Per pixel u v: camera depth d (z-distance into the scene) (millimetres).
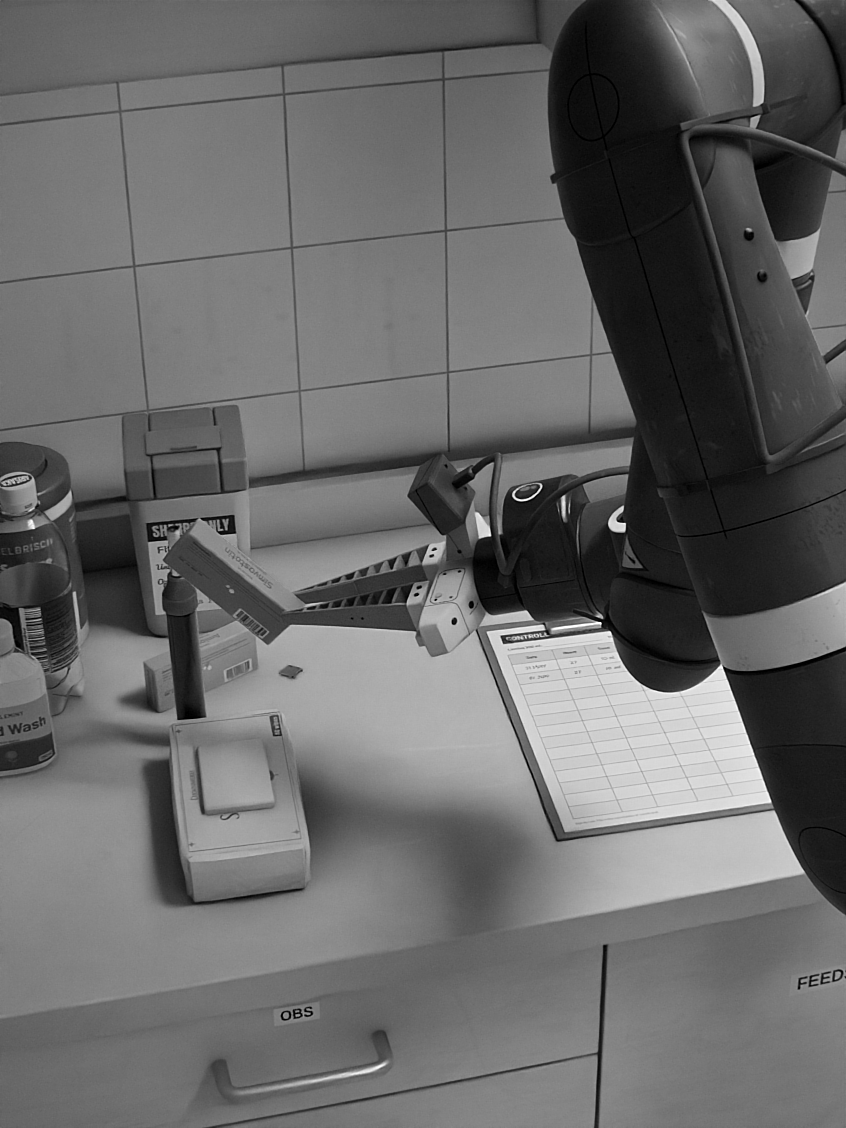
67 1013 1408
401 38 1758
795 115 1024
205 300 1837
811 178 1088
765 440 944
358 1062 1535
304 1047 1512
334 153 1793
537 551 1404
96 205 1762
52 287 1792
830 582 955
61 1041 1421
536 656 1773
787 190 1085
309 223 1823
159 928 1476
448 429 1974
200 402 1890
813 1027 1650
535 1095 1606
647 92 929
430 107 1793
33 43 1677
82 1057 1462
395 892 1508
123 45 1698
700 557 981
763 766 1014
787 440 945
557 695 1720
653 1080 1633
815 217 1111
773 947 1585
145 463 1718
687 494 968
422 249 1865
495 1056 1570
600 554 1388
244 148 1769
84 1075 1472
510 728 1688
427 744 1670
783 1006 1626
